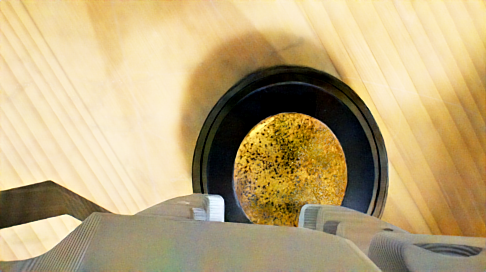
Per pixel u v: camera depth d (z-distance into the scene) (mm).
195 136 198
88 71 197
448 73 195
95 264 83
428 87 195
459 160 197
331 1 194
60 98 198
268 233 92
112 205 200
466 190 197
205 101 197
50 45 197
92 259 84
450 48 194
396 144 197
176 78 197
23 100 198
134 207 200
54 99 198
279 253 88
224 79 196
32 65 198
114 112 198
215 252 87
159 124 198
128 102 198
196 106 197
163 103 197
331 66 195
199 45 196
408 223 198
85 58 197
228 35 195
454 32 194
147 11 195
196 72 196
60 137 199
